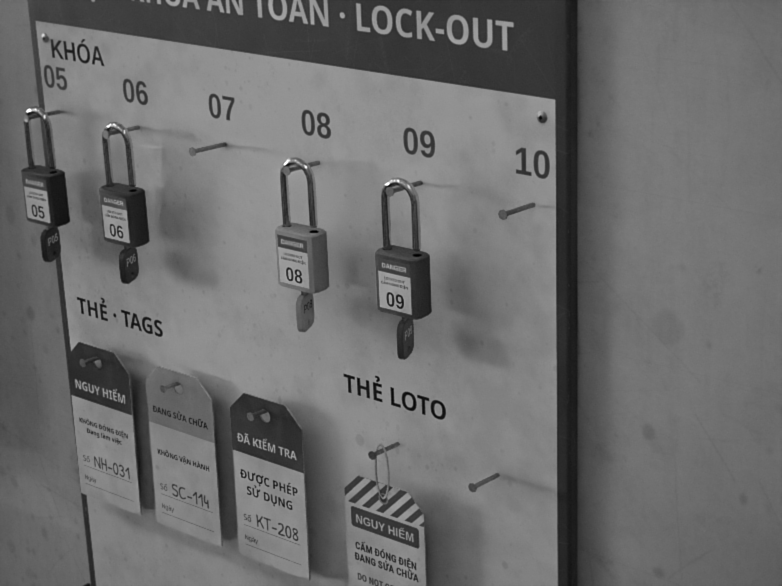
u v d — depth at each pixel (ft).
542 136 3.748
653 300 3.746
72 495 5.295
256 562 4.770
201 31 4.305
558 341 3.886
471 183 3.909
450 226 3.984
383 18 3.929
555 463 3.994
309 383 4.430
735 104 3.483
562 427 3.952
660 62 3.563
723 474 3.764
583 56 3.676
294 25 4.105
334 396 4.387
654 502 3.904
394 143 4.017
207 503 4.746
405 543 4.286
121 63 4.523
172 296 4.665
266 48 4.183
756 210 3.523
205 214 4.490
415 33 3.884
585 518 4.044
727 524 3.796
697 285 3.664
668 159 3.619
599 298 3.834
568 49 3.647
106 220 4.573
